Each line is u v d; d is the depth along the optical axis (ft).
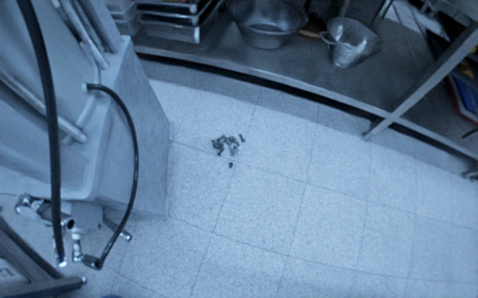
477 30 0.923
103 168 1.236
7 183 1.051
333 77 2.464
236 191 2.663
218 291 2.149
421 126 2.177
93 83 1.300
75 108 1.133
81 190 1.051
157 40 2.771
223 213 2.547
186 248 2.363
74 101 1.111
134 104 1.780
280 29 2.818
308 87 2.450
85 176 1.075
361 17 2.733
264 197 2.627
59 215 0.822
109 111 1.315
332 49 2.381
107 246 1.192
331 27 2.440
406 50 2.829
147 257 2.302
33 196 1.049
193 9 2.178
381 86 2.432
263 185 2.693
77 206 1.352
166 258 2.306
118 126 1.475
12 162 0.614
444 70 1.401
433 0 4.283
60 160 0.811
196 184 2.702
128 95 1.654
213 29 2.847
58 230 0.825
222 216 2.531
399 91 2.410
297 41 2.745
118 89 1.443
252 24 2.855
